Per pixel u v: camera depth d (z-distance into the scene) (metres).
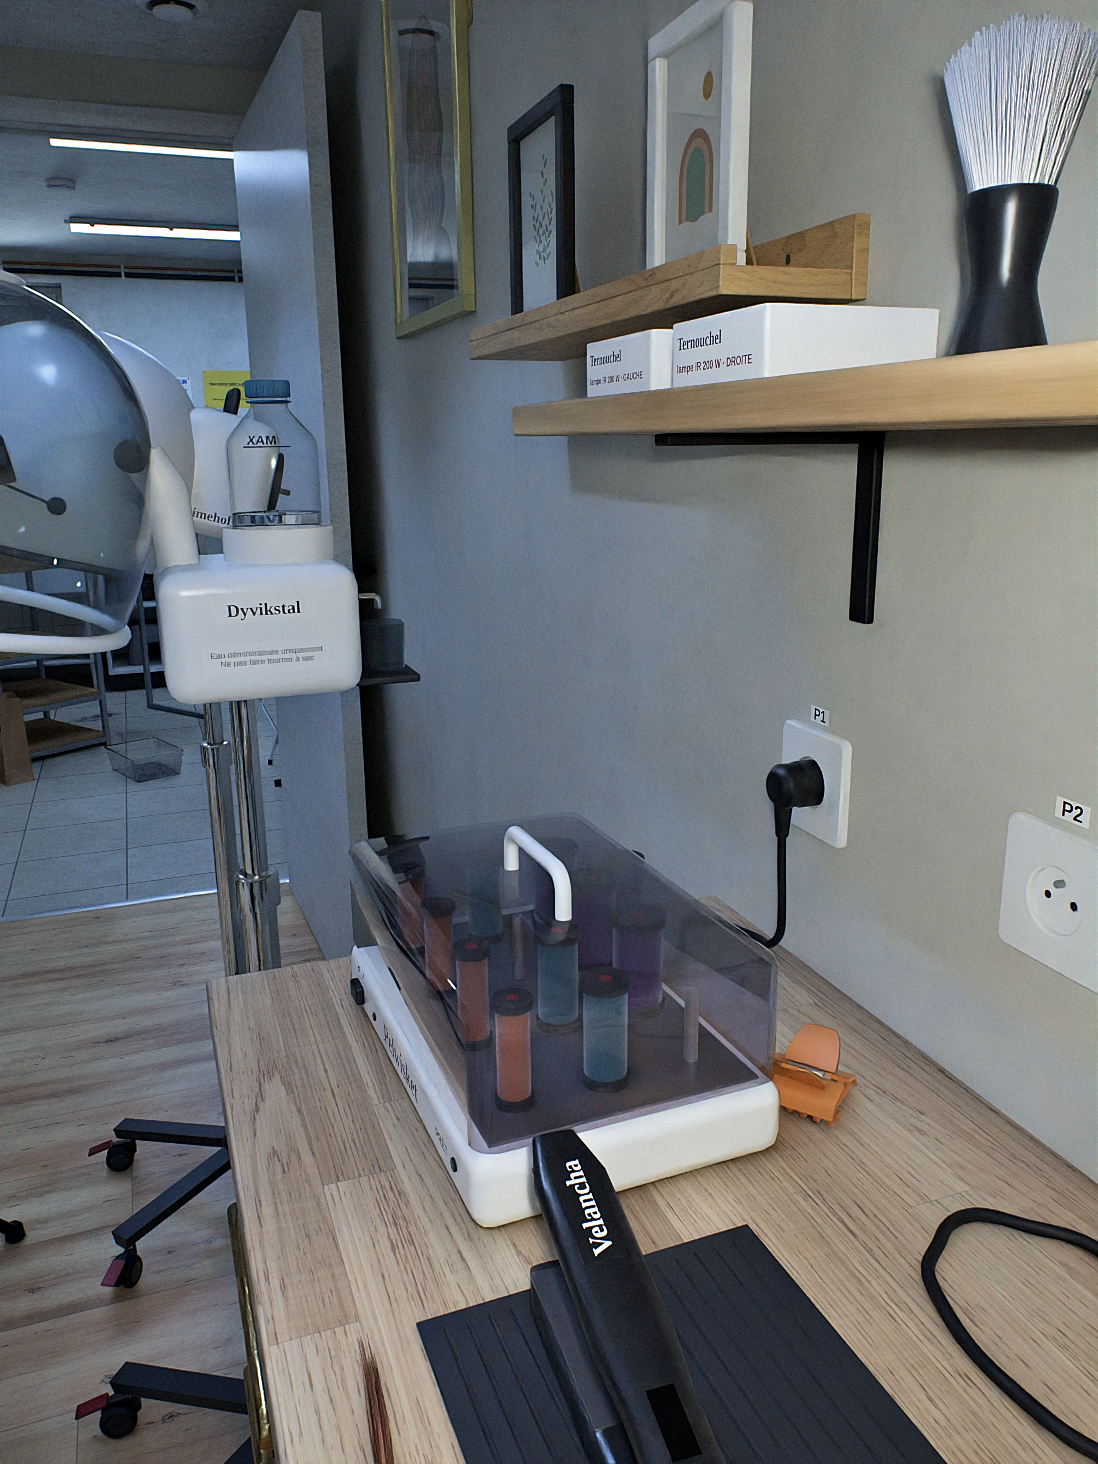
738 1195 0.612
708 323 0.619
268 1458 0.730
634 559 1.120
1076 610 0.598
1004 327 0.479
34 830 3.850
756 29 0.826
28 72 2.638
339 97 2.210
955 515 0.678
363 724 2.650
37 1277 1.767
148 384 1.510
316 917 2.897
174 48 2.644
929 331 0.599
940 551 0.694
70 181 4.347
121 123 2.718
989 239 0.476
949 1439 0.461
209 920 3.097
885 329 0.589
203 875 3.424
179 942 2.961
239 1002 0.833
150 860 3.555
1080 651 0.598
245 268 2.839
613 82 1.058
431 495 1.845
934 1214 0.595
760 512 0.887
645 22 0.987
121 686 6.069
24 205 4.802
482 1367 0.497
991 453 0.645
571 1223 0.467
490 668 1.626
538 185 1.071
